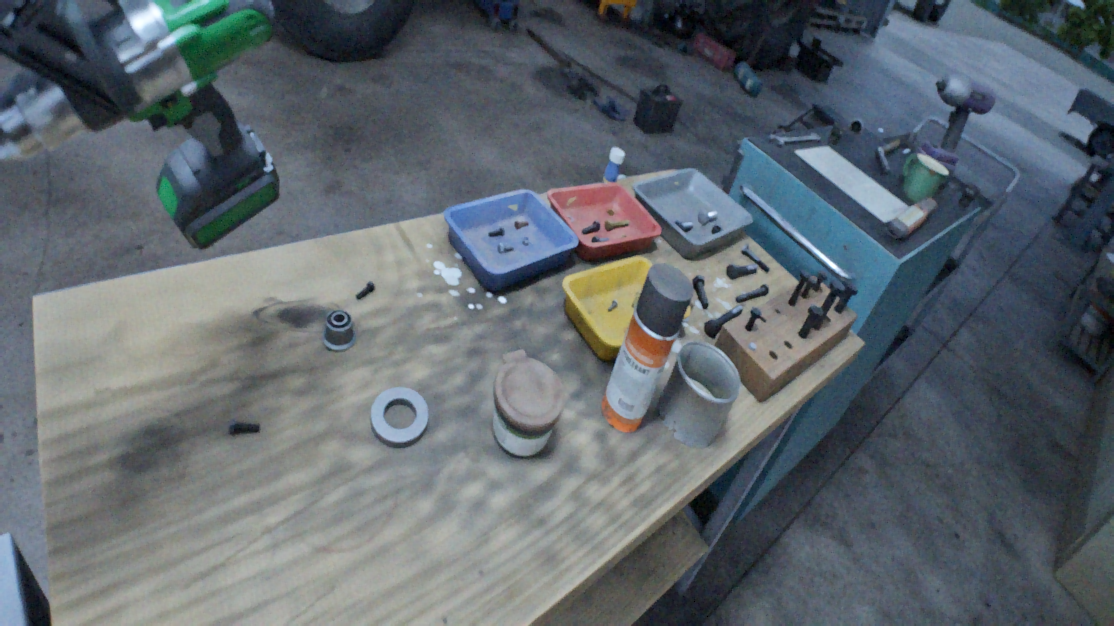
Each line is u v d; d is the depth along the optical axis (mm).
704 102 4866
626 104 4246
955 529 2099
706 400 727
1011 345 3361
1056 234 5451
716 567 1688
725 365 793
